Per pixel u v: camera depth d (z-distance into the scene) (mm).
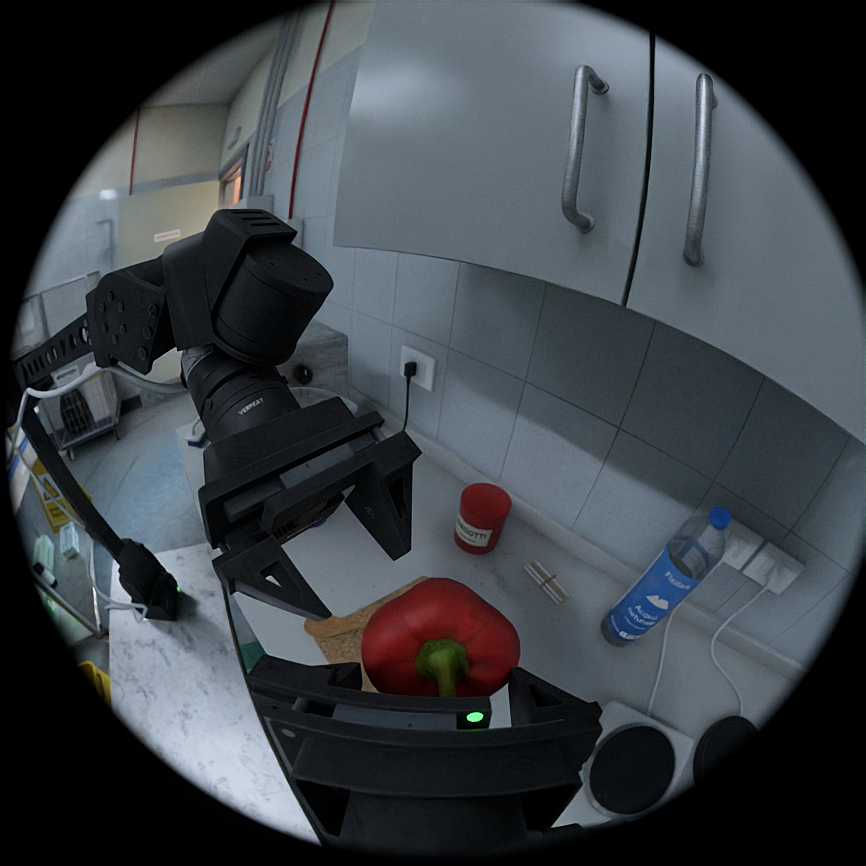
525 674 125
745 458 363
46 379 192
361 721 71
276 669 86
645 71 99
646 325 434
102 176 1034
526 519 714
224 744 255
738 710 257
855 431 88
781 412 301
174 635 397
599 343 502
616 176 164
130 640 332
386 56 223
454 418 797
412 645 133
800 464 285
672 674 377
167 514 1468
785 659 277
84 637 539
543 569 598
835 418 100
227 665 395
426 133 249
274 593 116
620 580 576
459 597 146
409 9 165
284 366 658
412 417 908
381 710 78
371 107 276
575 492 623
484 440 752
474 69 180
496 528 598
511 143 203
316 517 175
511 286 579
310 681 85
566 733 63
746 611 375
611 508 573
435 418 844
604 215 184
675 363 419
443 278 682
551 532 674
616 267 194
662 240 163
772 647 316
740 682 309
